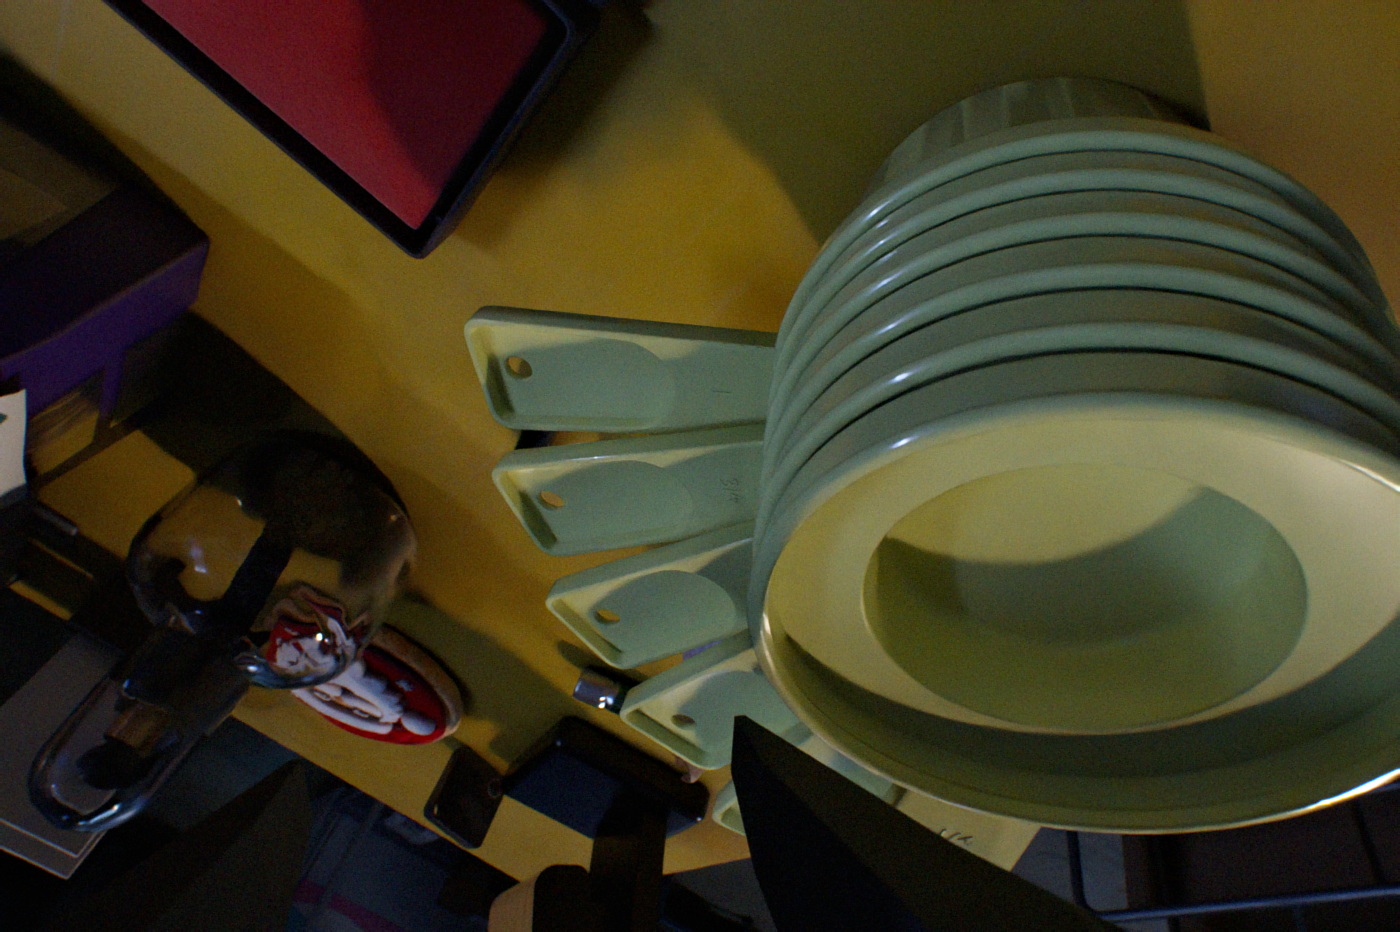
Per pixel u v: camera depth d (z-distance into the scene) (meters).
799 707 0.109
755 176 0.170
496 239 0.197
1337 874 0.684
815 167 0.166
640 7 0.154
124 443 0.298
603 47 0.161
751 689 0.150
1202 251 0.082
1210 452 0.076
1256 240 0.083
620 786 0.347
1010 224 0.089
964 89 0.149
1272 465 0.075
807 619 0.108
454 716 0.361
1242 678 0.097
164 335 0.230
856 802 0.084
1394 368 0.078
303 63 0.164
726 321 0.196
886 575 0.116
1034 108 0.127
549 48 0.159
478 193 0.183
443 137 0.167
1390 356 0.078
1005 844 0.119
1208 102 0.141
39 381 0.188
